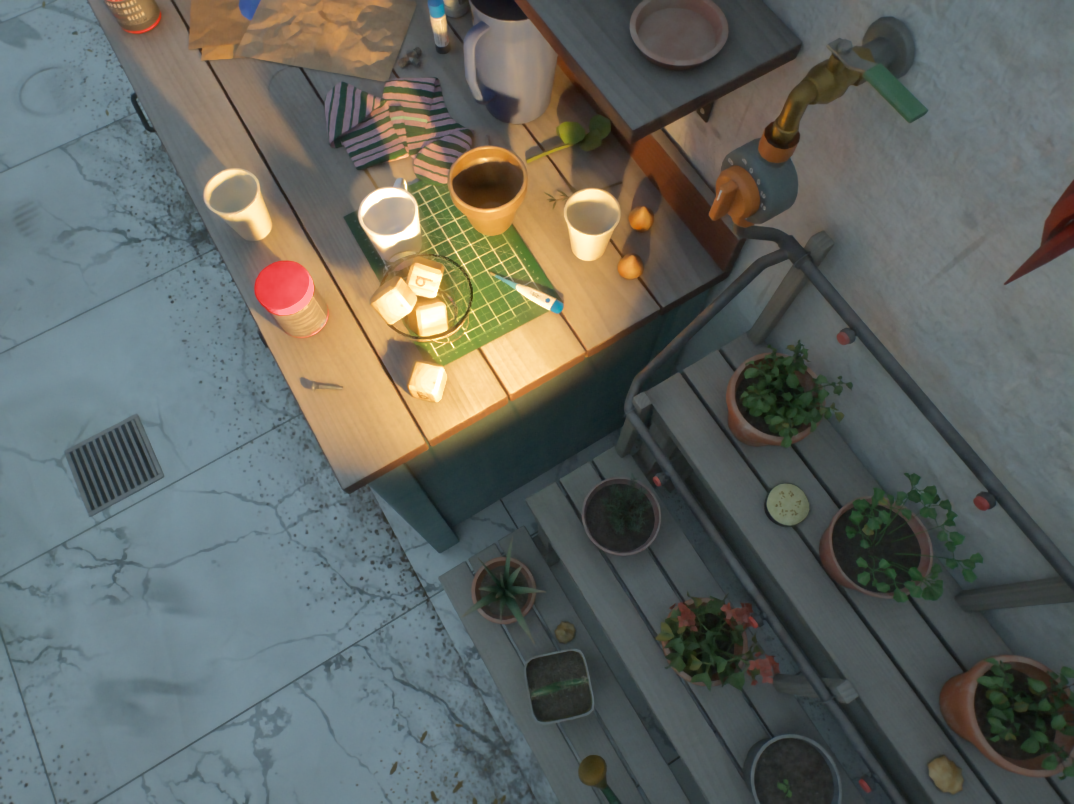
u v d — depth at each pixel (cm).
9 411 191.7
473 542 177.8
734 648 106.0
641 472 124.1
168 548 178.5
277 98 118.3
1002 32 54.4
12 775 161.5
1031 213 59.7
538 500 122.7
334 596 173.8
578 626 138.3
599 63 71.2
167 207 213.4
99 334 199.2
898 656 90.9
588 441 170.5
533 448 147.2
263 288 95.2
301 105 117.7
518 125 115.7
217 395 192.4
